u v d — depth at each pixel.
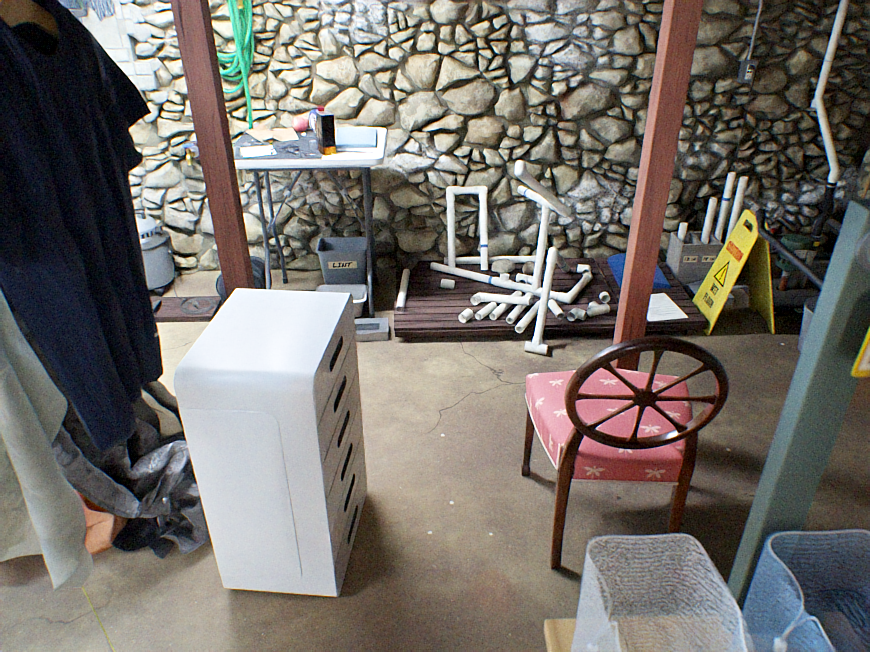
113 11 3.579
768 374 3.311
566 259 4.226
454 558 2.370
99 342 1.190
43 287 1.069
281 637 2.114
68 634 2.130
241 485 1.967
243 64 3.617
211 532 2.083
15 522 1.487
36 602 2.230
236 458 1.914
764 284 3.559
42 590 2.270
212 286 4.138
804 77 3.940
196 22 2.034
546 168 4.124
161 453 2.421
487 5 3.637
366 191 3.532
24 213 1.015
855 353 0.871
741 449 2.847
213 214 2.343
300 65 3.761
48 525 1.342
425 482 2.689
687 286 4.090
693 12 2.061
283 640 2.106
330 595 2.191
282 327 1.991
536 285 3.778
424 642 2.097
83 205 1.142
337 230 4.242
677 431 2.019
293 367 1.813
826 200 3.806
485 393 3.191
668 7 2.088
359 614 2.182
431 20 3.726
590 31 3.778
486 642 2.095
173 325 3.743
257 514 2.023
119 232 1.273
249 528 2.057
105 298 1.240
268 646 2.089
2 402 1.242
